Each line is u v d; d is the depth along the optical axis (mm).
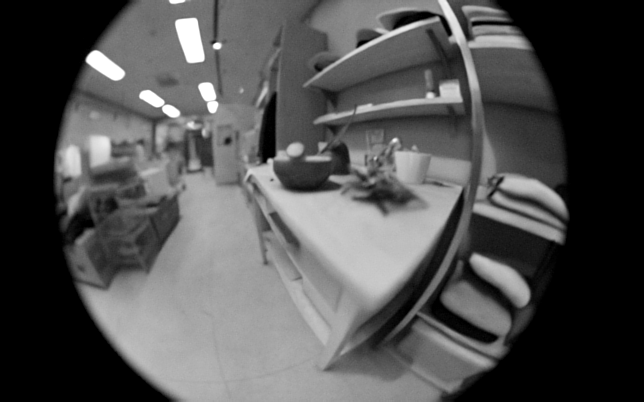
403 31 287
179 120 4933
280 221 359
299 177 310
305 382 241
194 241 1187
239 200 2512
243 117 3476
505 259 194
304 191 338
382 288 85
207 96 3692
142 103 2311
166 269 713
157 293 468
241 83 3376
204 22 889
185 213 1761
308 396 164
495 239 262
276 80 1276
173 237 1148
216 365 228
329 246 142
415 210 223
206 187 3289
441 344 154
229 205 2248
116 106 1389
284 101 1002
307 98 1087
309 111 1124
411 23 247
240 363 287
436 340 177
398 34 312
